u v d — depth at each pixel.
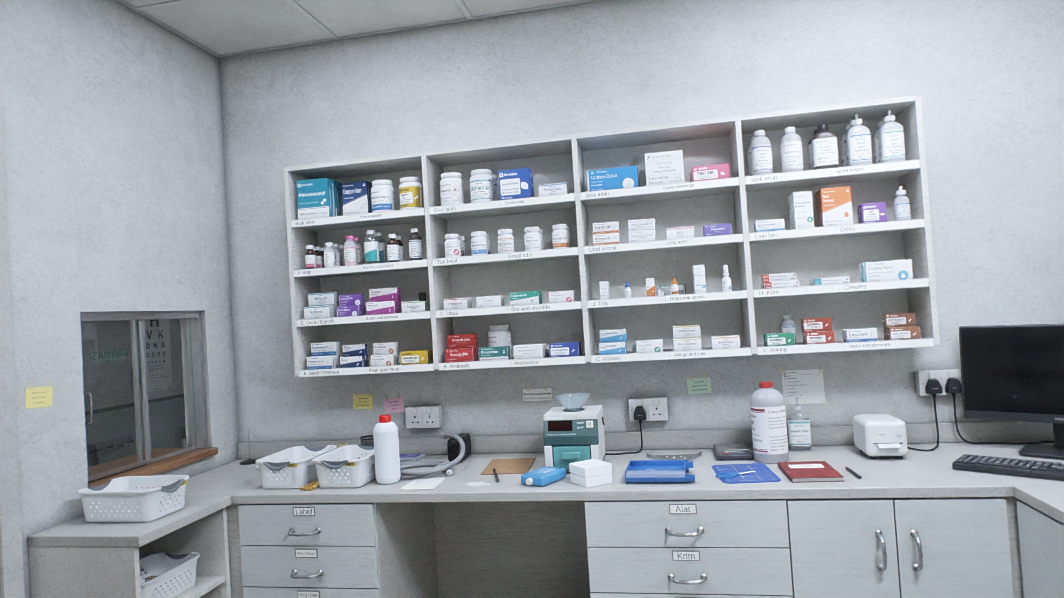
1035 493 1.780
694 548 2.025
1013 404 2.239
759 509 1.990
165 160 2.651
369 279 2.866
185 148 2.770
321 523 2.257
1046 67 2.391
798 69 2.551
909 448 2.364
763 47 2.576
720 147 2.595
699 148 2.610
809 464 2.182
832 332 2.326
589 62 2.704
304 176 2.826
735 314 2.578
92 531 1.984
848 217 2.319
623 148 2.666
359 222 2.723
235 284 2.997
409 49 2.851
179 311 2.701
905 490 1.913
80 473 2.176
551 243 2.718
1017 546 1.877
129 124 2.480
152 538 1.957
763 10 2.577
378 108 2.875
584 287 2.475
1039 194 2.391
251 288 2.982
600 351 2.479
